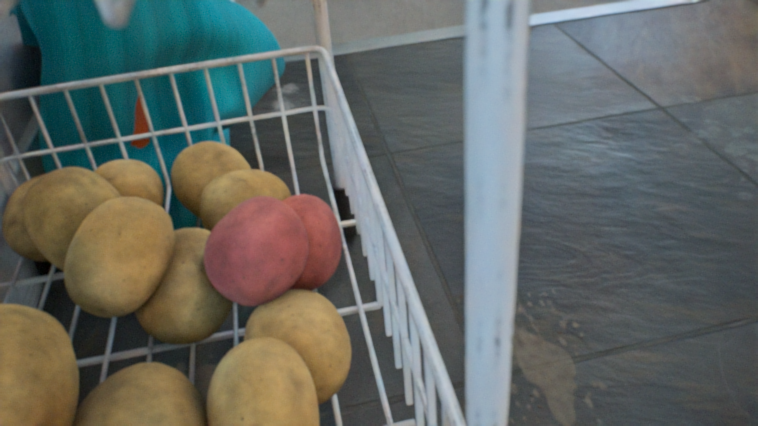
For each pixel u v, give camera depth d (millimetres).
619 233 586
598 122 753
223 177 444
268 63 675
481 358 161
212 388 296
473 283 149
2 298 503
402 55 959
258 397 279
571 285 536
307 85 898
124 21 118
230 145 775
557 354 478
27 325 293
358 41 1010
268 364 287
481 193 133
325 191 679
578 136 731
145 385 296
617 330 492
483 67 117
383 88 872
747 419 420
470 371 167
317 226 409
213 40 605
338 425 339
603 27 990
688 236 575
